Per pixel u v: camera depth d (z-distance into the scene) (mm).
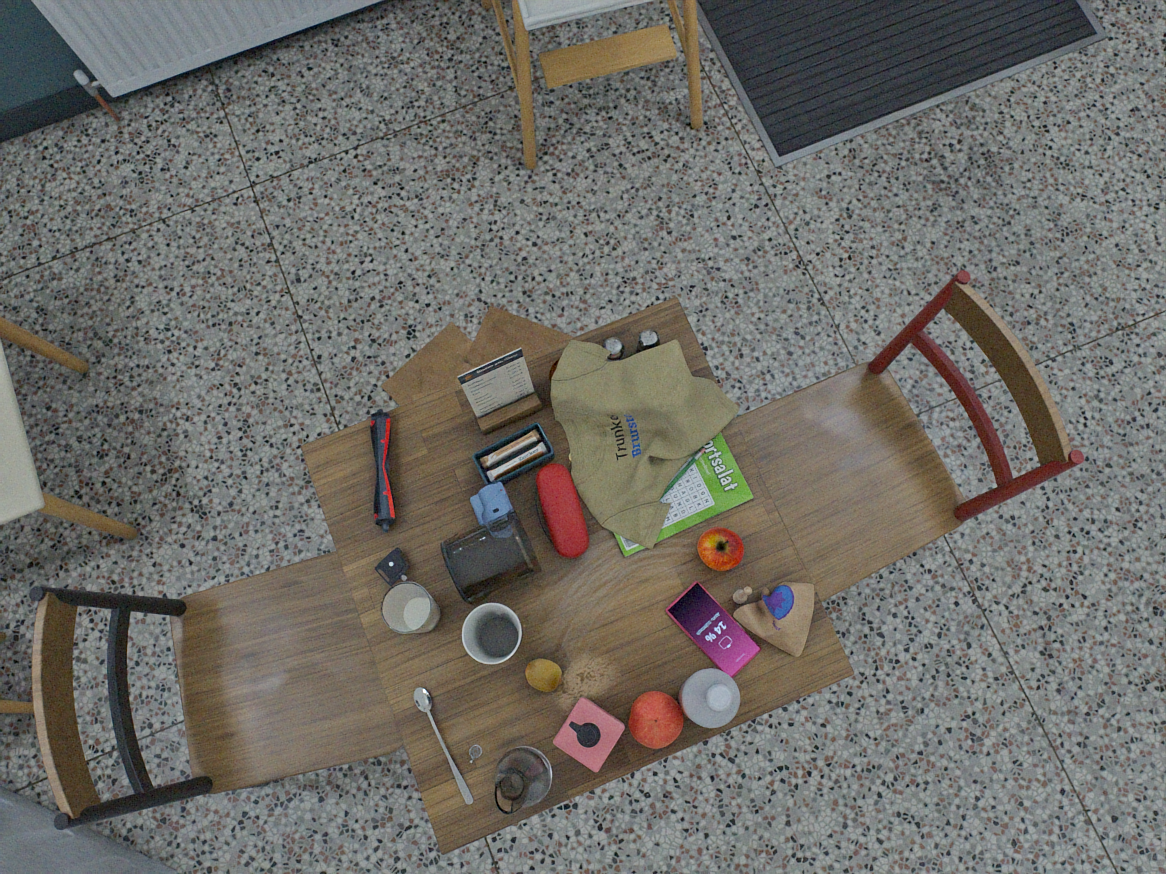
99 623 2380
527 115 2485
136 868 2143
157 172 2695
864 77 2723
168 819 2260
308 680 1884
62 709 1579
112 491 2464
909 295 2557
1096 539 2383
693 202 2638
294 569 1940
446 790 1555
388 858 2229
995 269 2570
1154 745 2258
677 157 2674
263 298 2592
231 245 2633
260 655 1898
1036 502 2409
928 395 2486
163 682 2340
